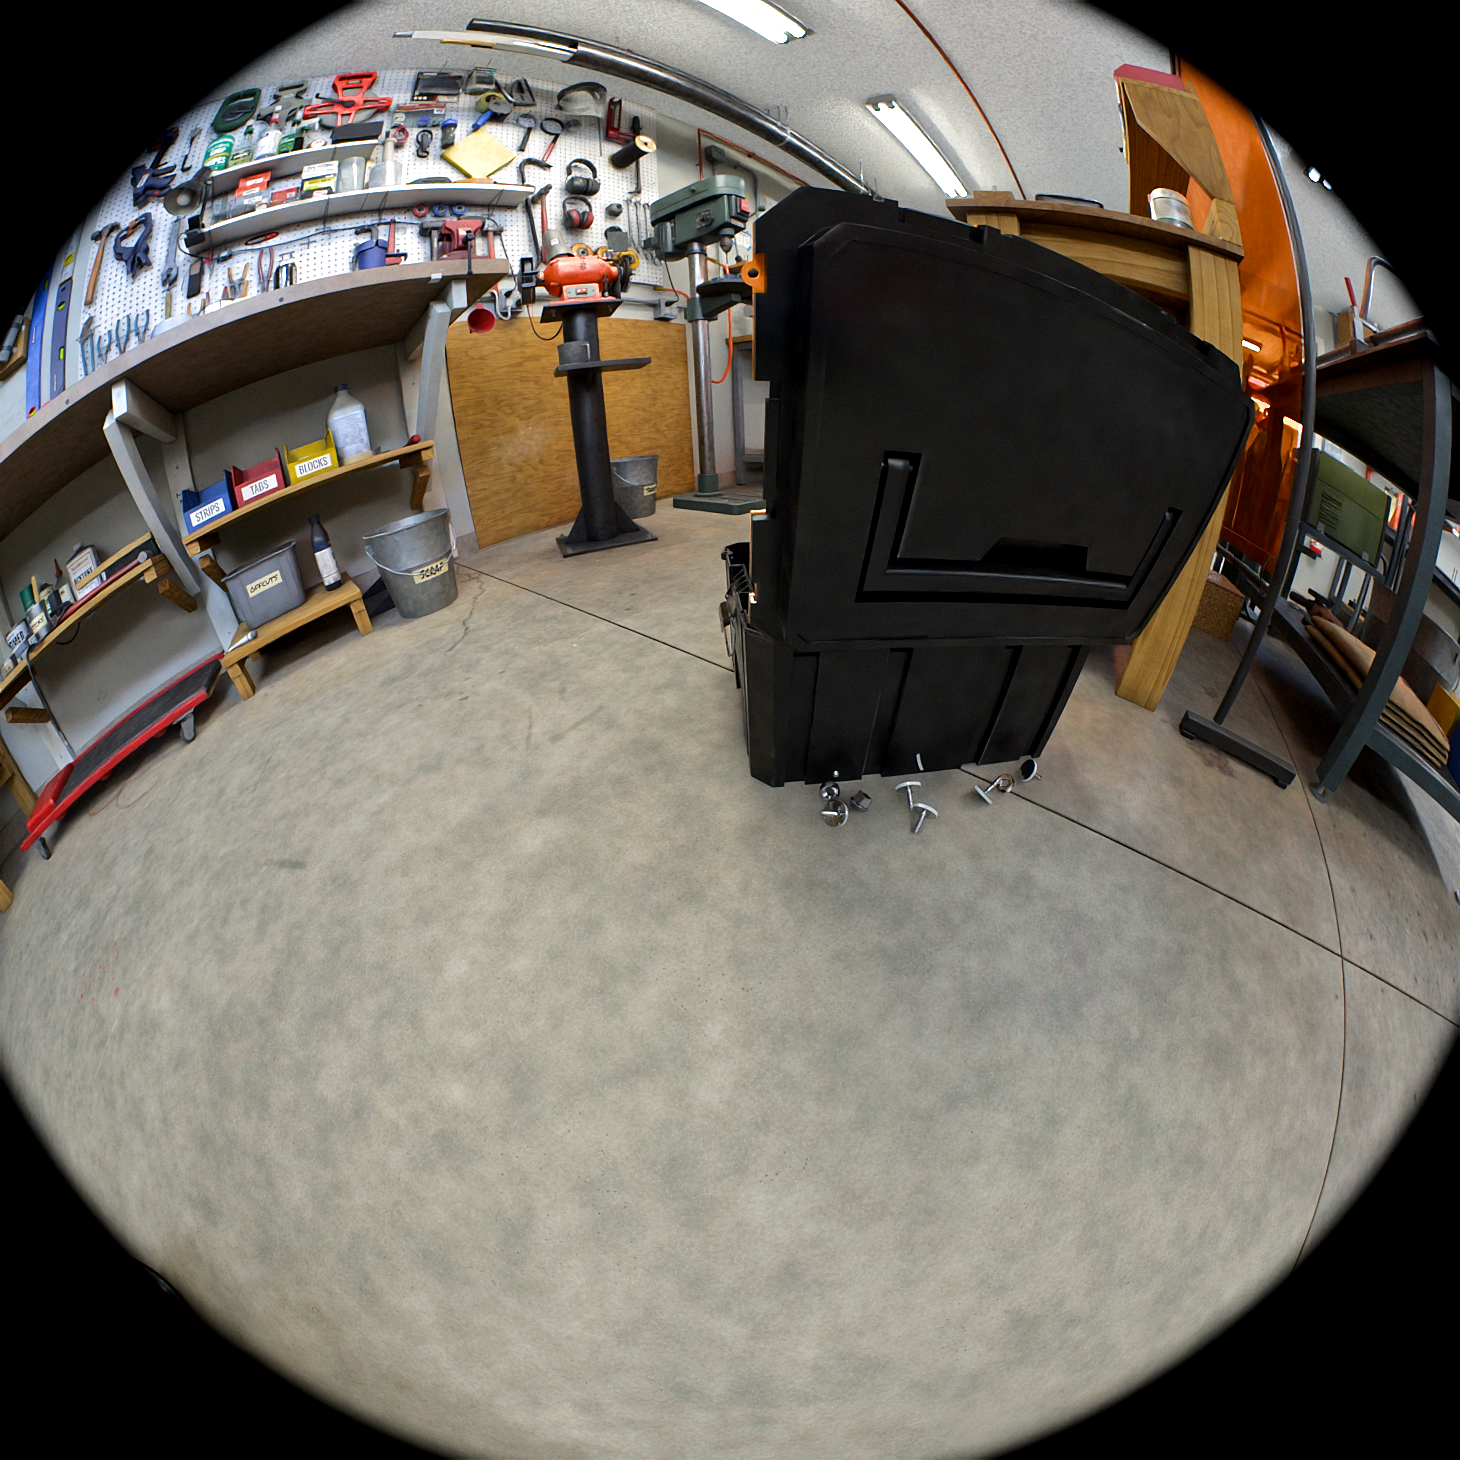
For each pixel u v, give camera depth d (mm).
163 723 569
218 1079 164
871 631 344
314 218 442
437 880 425
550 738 625
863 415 209
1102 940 317
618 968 356
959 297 149
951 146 918
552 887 426
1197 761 490
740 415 2248
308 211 390
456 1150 203
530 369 1393
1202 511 228
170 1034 168
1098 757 529
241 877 384
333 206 440
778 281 170
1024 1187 157
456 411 1276
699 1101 260
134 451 320
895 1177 194
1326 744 442
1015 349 167
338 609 1258
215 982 253
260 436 790
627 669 772
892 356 181
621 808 515
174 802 479
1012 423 204
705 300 1377
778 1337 91
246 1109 156
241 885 373
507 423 1446
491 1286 108
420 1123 215
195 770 561
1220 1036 182
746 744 587
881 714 483
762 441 2546
